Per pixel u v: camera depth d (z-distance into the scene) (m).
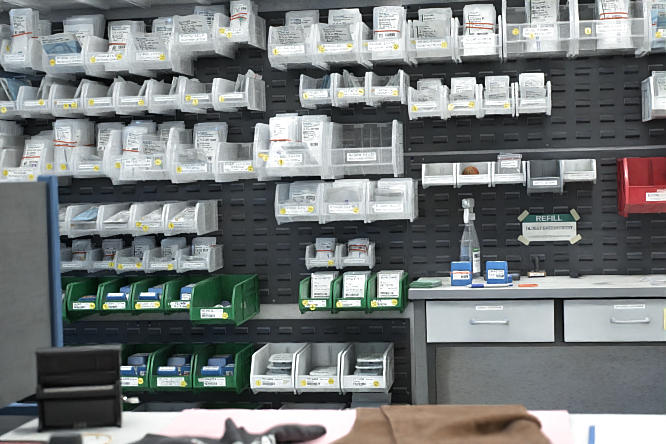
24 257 1.661
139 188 3.935
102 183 3.955
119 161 3.655
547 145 3.714
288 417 1.540
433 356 3.730
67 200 3.977
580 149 3.705
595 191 3.698
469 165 3.743
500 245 3.751
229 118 3.871
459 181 3.576
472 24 3.609
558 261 3.724
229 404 3.898
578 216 3.698
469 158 3.756
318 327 3.855
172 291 3.712
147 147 3.632
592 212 3.701
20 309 1.644
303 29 3.745
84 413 1.529
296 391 3.625
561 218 3.707
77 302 3.694
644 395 3.702
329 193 3.551
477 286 3.355
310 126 3.660
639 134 3.661
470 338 3.345
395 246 3.796
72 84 3.959
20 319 1.643
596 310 3.286
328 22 3.719
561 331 3.343
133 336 3.957
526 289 3.301
